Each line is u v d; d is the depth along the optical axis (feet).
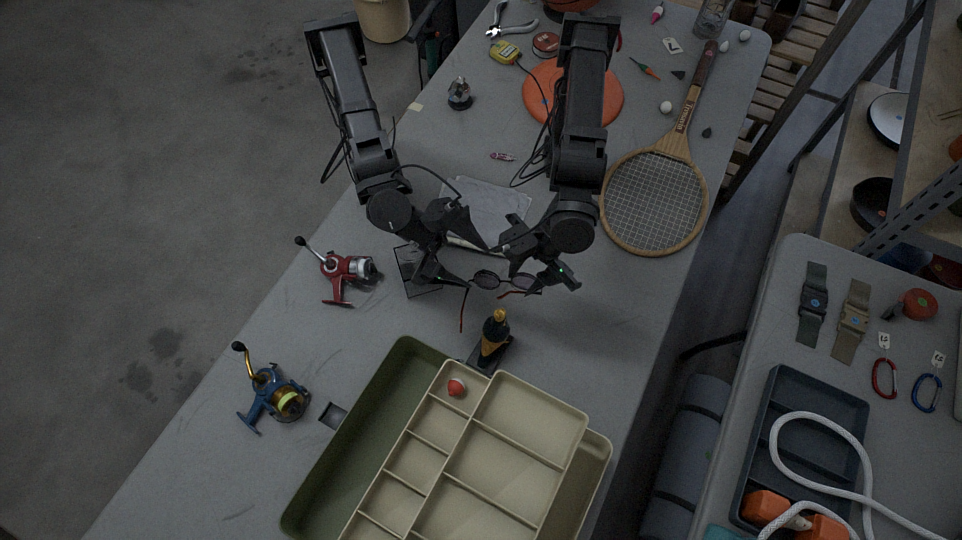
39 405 5.694
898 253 4.251
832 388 3.230
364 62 3.140
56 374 5.849
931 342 3.486
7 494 5.292
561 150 2.460
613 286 3.662
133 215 6.798
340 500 3.028
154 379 5.828
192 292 6.308
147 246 6.591
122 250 6.564
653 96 4.472
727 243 6.645
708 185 4.055
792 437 3.197
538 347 3.459
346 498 3.033
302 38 8.304
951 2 4.696
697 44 4.762
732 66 4.638
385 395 3.302
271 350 3.442
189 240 6.633
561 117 3.400
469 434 2.579
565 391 3.328
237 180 7.055
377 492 2.706
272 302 3.597
